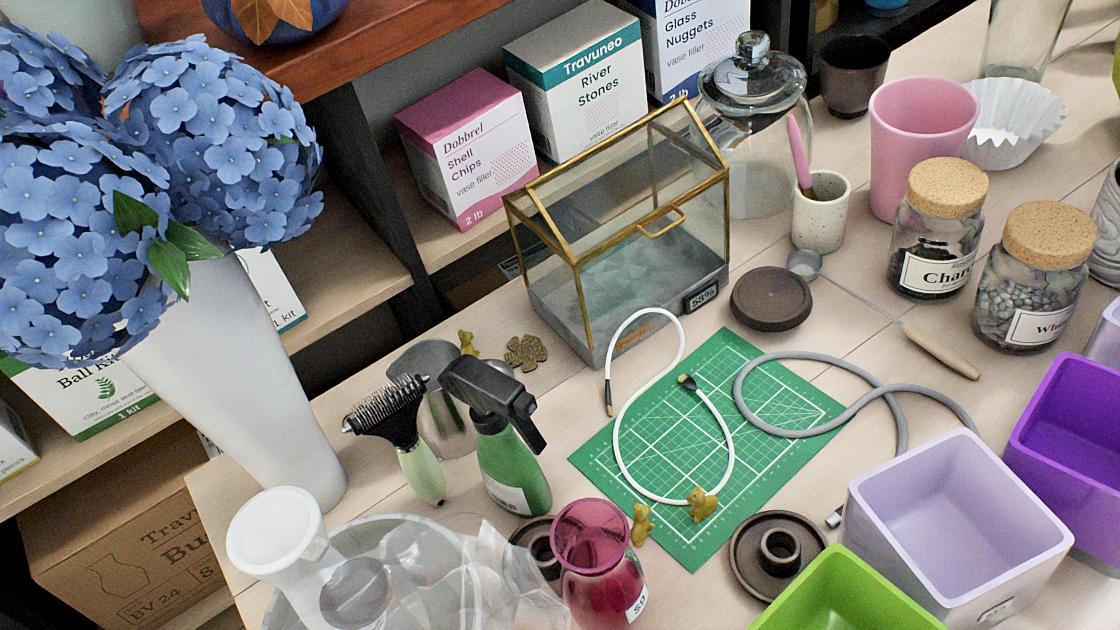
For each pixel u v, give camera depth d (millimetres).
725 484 817
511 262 1234
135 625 1128
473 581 700
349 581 665
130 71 570
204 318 627
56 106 577
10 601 985
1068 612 694
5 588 992
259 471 785
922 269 884
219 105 542
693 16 1074
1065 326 838
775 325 900
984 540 730
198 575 1140
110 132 508
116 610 1091
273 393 723
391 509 862
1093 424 759
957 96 939
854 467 810
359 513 865
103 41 777
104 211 484
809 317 940
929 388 844
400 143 1203
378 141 1184
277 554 615
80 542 1005
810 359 902
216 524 884
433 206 1081
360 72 810
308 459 806
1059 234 772
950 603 607
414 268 1011
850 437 832
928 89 959
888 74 1209
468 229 1055
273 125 580
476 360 698
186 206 559
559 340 976
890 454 813
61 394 875
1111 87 1113
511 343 979
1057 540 637
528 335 985
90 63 606
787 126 912
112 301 518
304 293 1025
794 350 913
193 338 630
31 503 898
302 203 613
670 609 748
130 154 542
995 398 835
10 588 1004
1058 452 773
